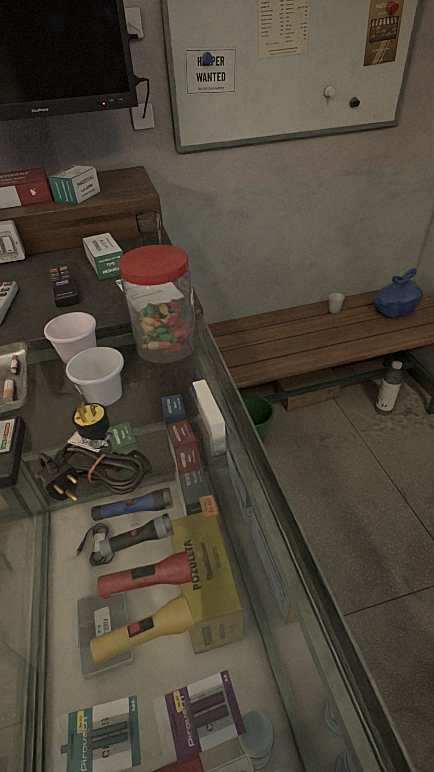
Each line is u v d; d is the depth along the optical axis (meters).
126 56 0.947
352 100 1.310
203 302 1.660
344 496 1.566
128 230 1.110
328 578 1.348
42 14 0.870
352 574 1.354
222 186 1.395
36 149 1.194
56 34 0.895
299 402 1.887
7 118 0.961
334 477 1.630
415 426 1.800
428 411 1.846
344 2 1.153
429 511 1.503
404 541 1.426
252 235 1.534
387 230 1.673
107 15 0.897
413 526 1.464
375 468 1.651
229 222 1.480
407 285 1.581
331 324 1.624
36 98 0.954
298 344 1.541
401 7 1.195
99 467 0.545
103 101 0.988
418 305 1.640
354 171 1.482
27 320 0.853
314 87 1.267
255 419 1.741
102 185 1.162
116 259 0.950
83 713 0.580
